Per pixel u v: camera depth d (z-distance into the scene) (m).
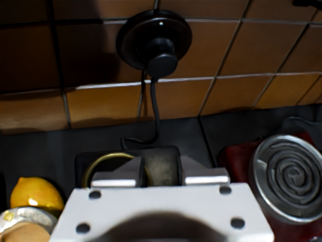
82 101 0.373
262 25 0.328
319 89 0.492
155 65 0.281
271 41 0.356
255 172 0.357
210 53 0.350
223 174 0.149
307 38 0.362
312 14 0.325
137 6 0.270
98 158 0.324
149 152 0.353
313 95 0.506
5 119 0.365
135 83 0.368
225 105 0.466
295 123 0.506
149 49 0.285
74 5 0.252
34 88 0.331
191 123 0.468
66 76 0.327
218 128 0.471
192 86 0.401
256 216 0.114
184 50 0.316
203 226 0.096
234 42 0.343
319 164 0.379
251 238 0.103
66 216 0.118
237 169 0.375
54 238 0.104
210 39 0.329
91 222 0.114
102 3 0.258
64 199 0.365
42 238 0.303
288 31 0.346
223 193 0.130
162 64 0.282
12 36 0.261
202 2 0.281
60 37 0.278
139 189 0.138
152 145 0.433
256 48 0.361
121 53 0.299
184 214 0.118
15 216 0.248
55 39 0.283
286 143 0.391
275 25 0.333
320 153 0.391
